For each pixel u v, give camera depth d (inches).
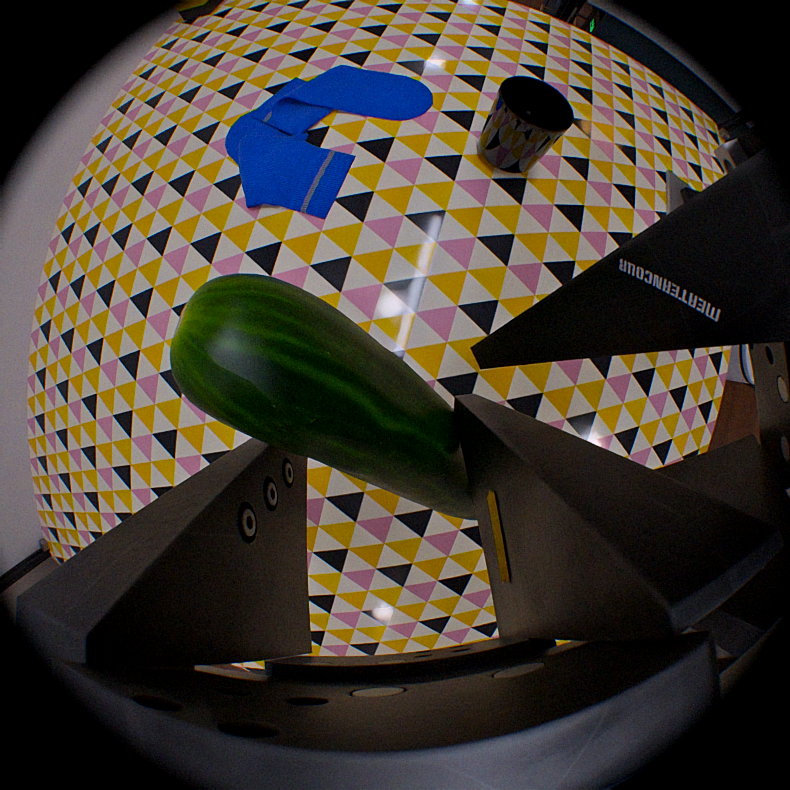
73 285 12.57
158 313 13.08
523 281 13.32
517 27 10.94
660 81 11.18
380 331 13.49
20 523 12.25
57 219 11.79
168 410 13.70
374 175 12.57
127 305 12.94
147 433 13.83
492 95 11.94
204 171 12.18
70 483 14.15
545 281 13.33
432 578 15.09
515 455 2.14
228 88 11.40
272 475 3.06
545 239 13.07
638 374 13.97
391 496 14.43
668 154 12.23
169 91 11.06
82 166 11.36
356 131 12.20
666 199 12.63
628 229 12.99
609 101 11.79
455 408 4.37
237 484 2.32
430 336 13.56
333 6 10.50
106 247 12.42
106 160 11.52
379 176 12.58
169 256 12.73
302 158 12.01
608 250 13.14
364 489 14.36
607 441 14.37
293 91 10.98
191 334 2.03
